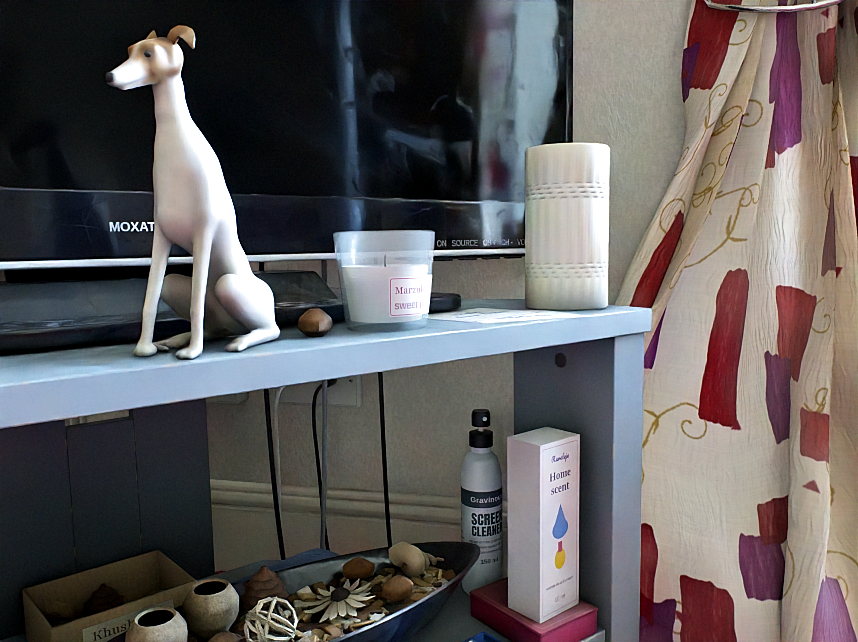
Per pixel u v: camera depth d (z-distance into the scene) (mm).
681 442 788
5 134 502
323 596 628
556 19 830
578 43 1002
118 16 541
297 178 643
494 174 789
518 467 658
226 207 439
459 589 773
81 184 534
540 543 646
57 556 714
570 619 660
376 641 578
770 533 738
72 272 563
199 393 410
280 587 606
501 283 1066
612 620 683
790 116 877
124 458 747
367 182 688
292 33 629
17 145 507
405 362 499
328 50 652
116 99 544
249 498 1191
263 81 616
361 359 477
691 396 791
